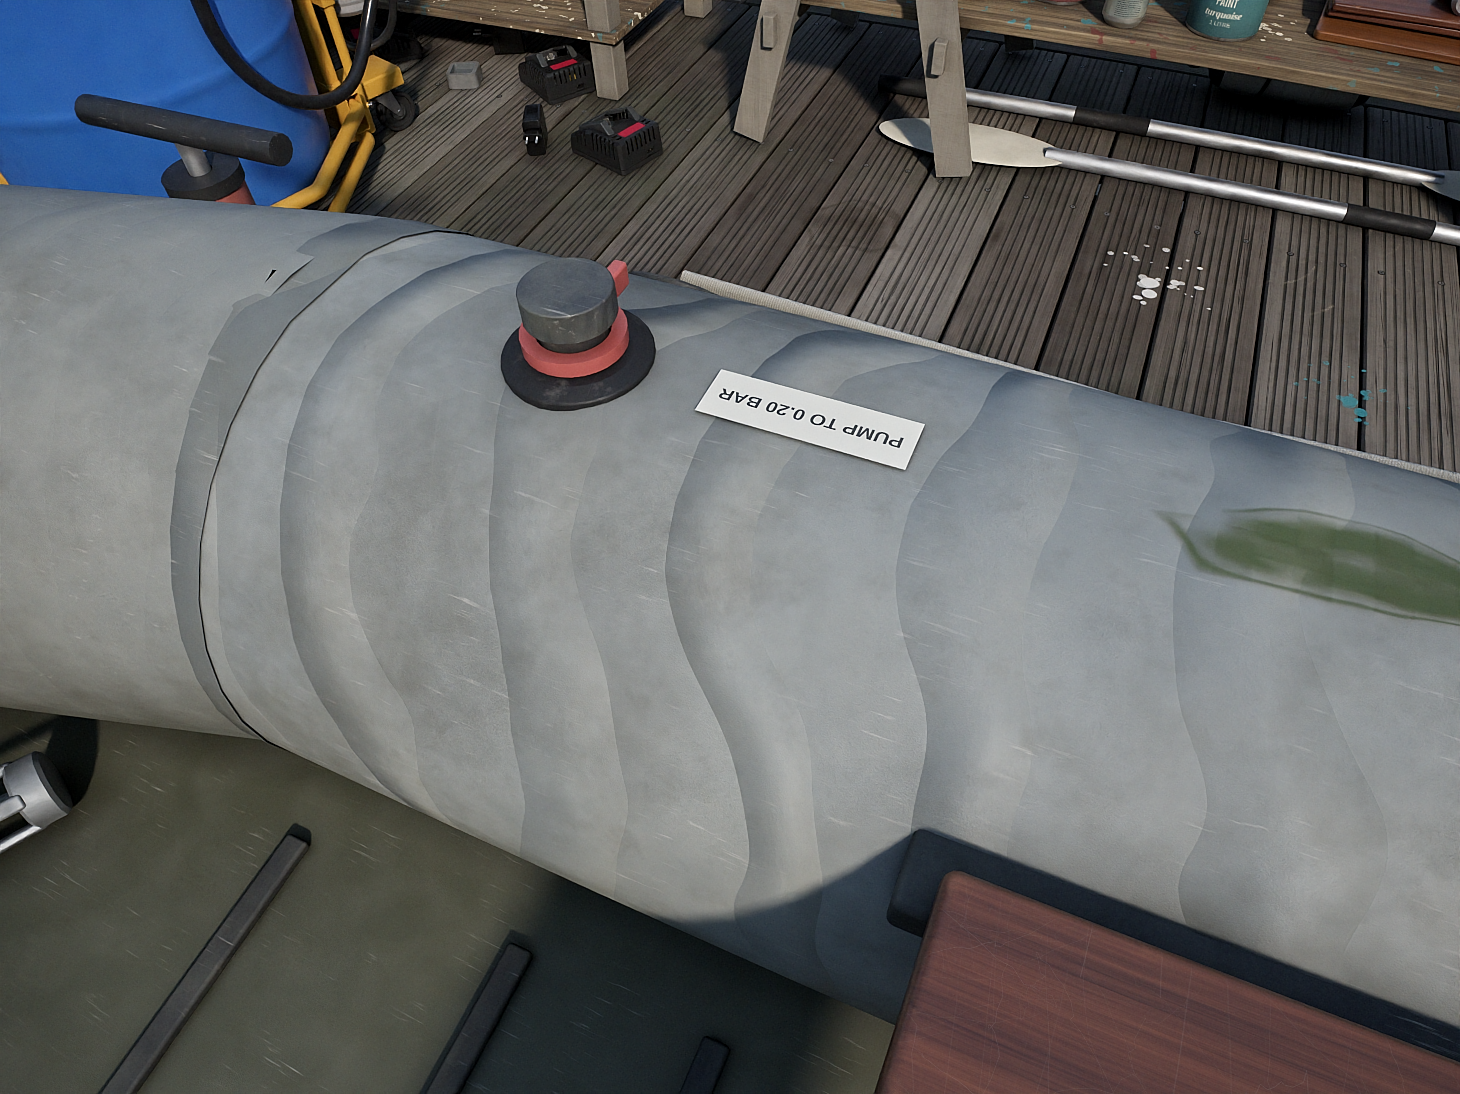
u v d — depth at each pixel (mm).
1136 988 317
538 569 423
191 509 478
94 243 524
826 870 396
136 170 1369
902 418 429
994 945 328
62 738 716
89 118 933
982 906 336
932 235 1605
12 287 502
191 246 527
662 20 2172
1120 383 1363
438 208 1709
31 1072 570
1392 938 326
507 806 465
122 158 1350
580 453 432
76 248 520
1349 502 395
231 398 478
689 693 402
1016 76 1950
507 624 427
